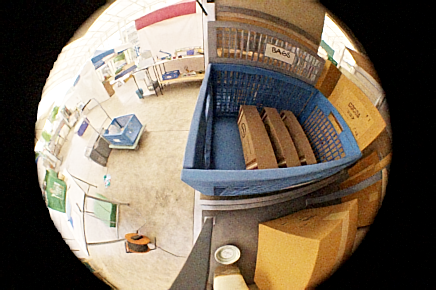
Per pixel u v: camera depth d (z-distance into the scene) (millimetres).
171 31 1123
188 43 1460
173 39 1315
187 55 1429
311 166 80
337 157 208
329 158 257
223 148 388
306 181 163
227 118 477
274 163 245
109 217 555
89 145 780
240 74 295
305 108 364
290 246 100
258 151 267
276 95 347
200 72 1891
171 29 1084
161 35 1155
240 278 102
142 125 1265
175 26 1038
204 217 322
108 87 2396
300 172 78
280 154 276
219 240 266
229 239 267
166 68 1982
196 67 2043
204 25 331
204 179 79
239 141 405
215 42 214
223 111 485
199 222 309
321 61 158
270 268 102
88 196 299
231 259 204
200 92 151
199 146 113
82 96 1763
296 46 162
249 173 81
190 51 1329
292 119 347
